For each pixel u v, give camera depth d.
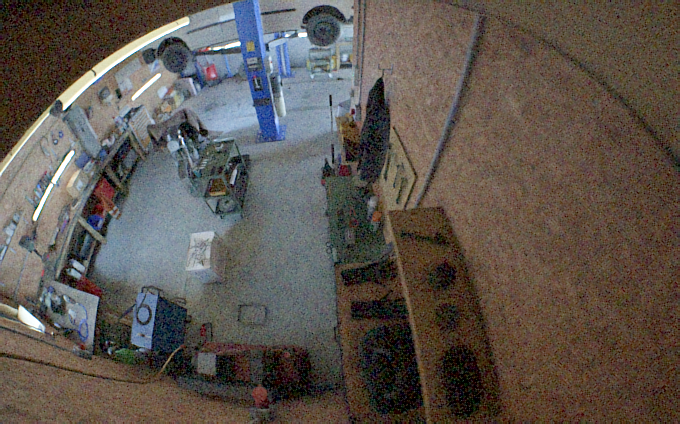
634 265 0.112
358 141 2.391
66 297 1.052
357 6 1.698
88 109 2.294
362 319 0.970
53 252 1.443
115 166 3.106
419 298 0.602
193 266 2.067
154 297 1.561
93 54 0.172
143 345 1.273
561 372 0.211
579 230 0.248
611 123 0.149
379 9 1.139
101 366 0.740
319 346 1.982
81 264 2.059
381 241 1.700
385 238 1.696
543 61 0.262
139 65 3.595
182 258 2.526
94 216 2.506
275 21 2.969
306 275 2.448
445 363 0.469
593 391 0.106
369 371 0.689
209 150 2.560
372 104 1.299
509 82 0.379
